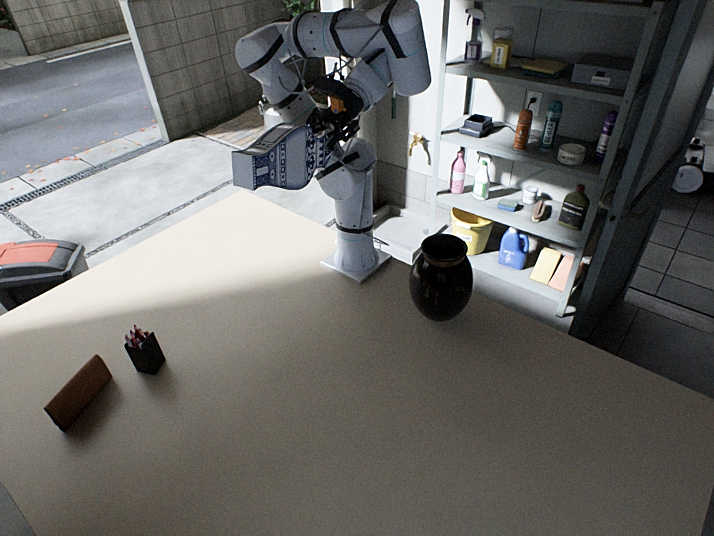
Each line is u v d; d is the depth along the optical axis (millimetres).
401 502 1042
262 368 1348
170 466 1128
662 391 1238
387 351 1379
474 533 987
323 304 1544
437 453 1128
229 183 3931
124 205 3706
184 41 4369
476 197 2643
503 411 1210
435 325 1452
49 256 2384
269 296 1584
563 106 2327
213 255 1774
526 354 1351
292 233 1867
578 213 2317
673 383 1256
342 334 1438
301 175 1093
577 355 1341
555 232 2370
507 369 1313
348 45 1161
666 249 3022
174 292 1618
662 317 2565
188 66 4493
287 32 1241
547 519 1003
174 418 1231
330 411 1229
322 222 3413
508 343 1386
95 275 1707
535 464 1098
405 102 2886
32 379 1348
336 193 1396
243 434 1187
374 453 1134
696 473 1068
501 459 1111
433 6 2471
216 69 4733
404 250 2954
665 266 2893
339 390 1279
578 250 2311
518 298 2722
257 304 1556
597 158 2137
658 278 2812
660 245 3057
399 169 3185
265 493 1069
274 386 1298
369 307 1525
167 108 4479
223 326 1483
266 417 1223
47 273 2341
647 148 1412
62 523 1035
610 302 2352
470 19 2388
